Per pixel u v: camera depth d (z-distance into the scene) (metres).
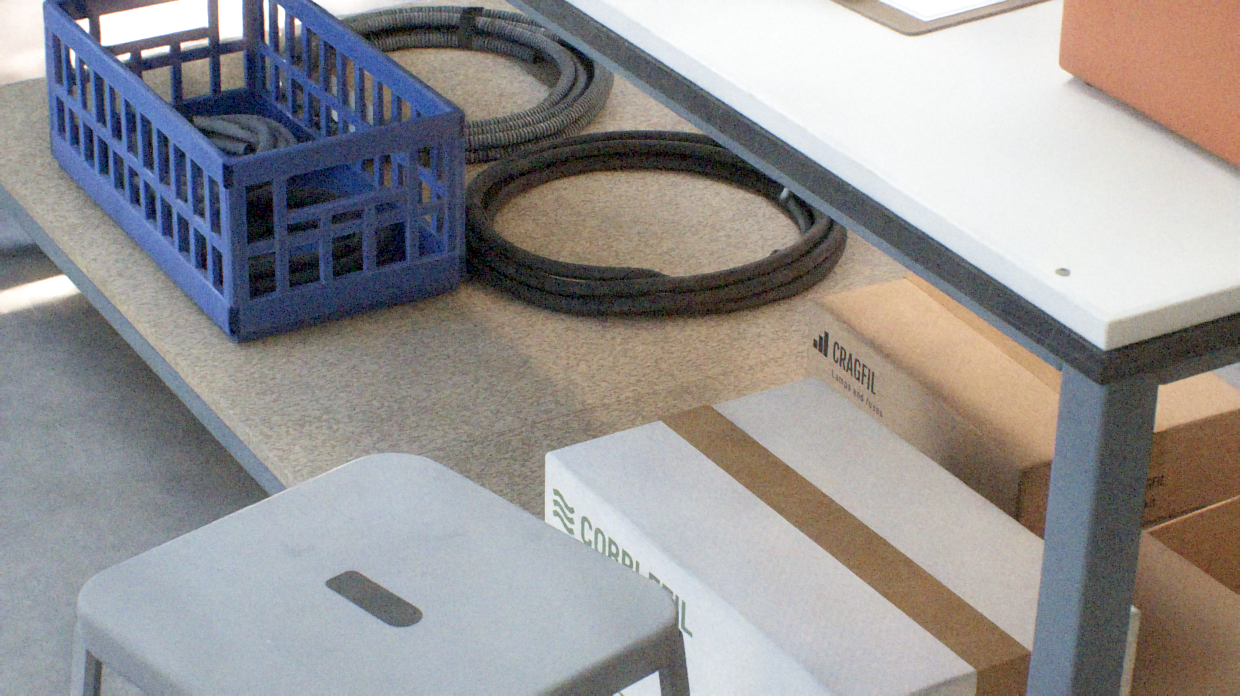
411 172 2.938
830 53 1.832
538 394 2.845
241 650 1.686
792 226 3.183
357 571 1.763
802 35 1.857
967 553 2.224
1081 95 1.783
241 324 2.908
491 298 3.021
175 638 1.695
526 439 2.768
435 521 1.816
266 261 2.966
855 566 2.205
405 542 1.793
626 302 2.967
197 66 3.549
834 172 1.715
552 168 3.268
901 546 2.232
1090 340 1.537
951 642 2.116
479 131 3.316
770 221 3.193
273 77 3.326
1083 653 1.679
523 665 1.679
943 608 2.156
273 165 2.849
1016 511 2.439
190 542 1.788
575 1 1.938
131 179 3.082
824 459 2.345
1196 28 1.677
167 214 3.155
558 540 1.799
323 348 2.919
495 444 2.759
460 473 2.711
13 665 2.810
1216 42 1.664
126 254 3.096
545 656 1.688
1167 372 1.615
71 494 3.095
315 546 1.787
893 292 2.694
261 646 1.690
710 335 2.958
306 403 2.821
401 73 3.025
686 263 3.099
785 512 2.272
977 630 2.130
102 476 3.130
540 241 3.139
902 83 1.792
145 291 3.021
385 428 2.781
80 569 2.966
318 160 2.873
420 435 2.771
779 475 2.321
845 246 3.123
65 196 3.220
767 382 2.874
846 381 2.651
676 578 2.210
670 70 1.850
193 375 2.867
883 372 2.588
